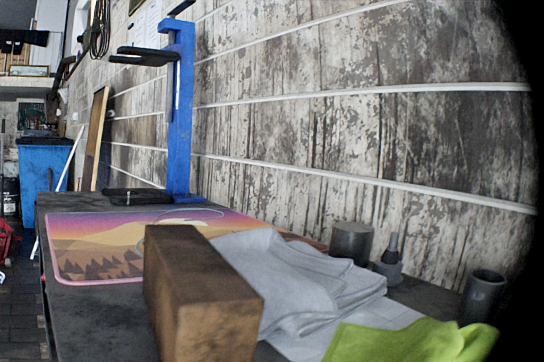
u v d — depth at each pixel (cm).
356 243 37.5
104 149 223.4
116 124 193.5
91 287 34.0
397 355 17.6
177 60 86.3
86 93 304.9
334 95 51.6
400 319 24.0
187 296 17.5
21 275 226.7
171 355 17.9
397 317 24.5
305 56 57.6
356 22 44.9
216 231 57.3
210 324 16.8
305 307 24.5
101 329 25.8
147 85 143.4
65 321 26.5
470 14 24.9
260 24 69.9
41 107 801.2
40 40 582.1
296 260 38.0
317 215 55.7
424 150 35.4
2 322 159.6
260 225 61.8
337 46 49.7
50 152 344.8
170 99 87.1
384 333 22.0
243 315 17.0
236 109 80.9
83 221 60.2
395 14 37.2
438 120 32.9
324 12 51.4
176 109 87.0
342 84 49.7
